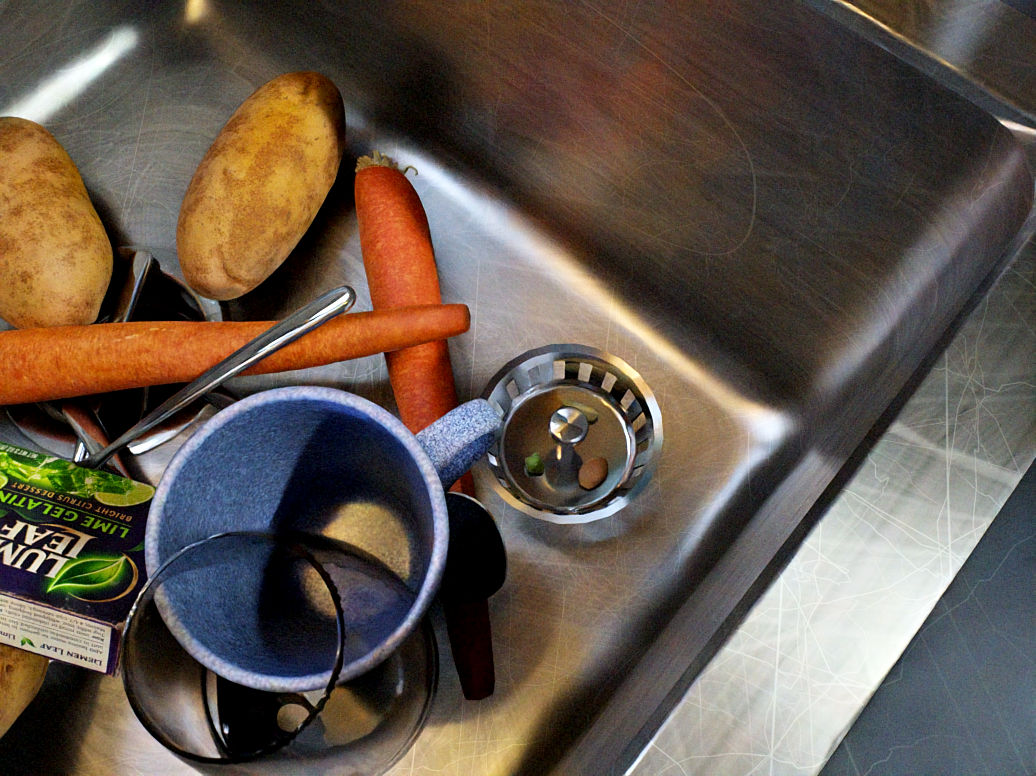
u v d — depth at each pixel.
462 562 0.366
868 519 0.185
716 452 0.403
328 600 0.357
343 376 0.423
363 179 0.425
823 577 0.181
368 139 0.468
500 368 0.422
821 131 0.272
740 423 0.407
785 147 0.288
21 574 0.311
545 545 0.390
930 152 0.249
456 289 0.437
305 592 0.358
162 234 0.455
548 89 0.356
